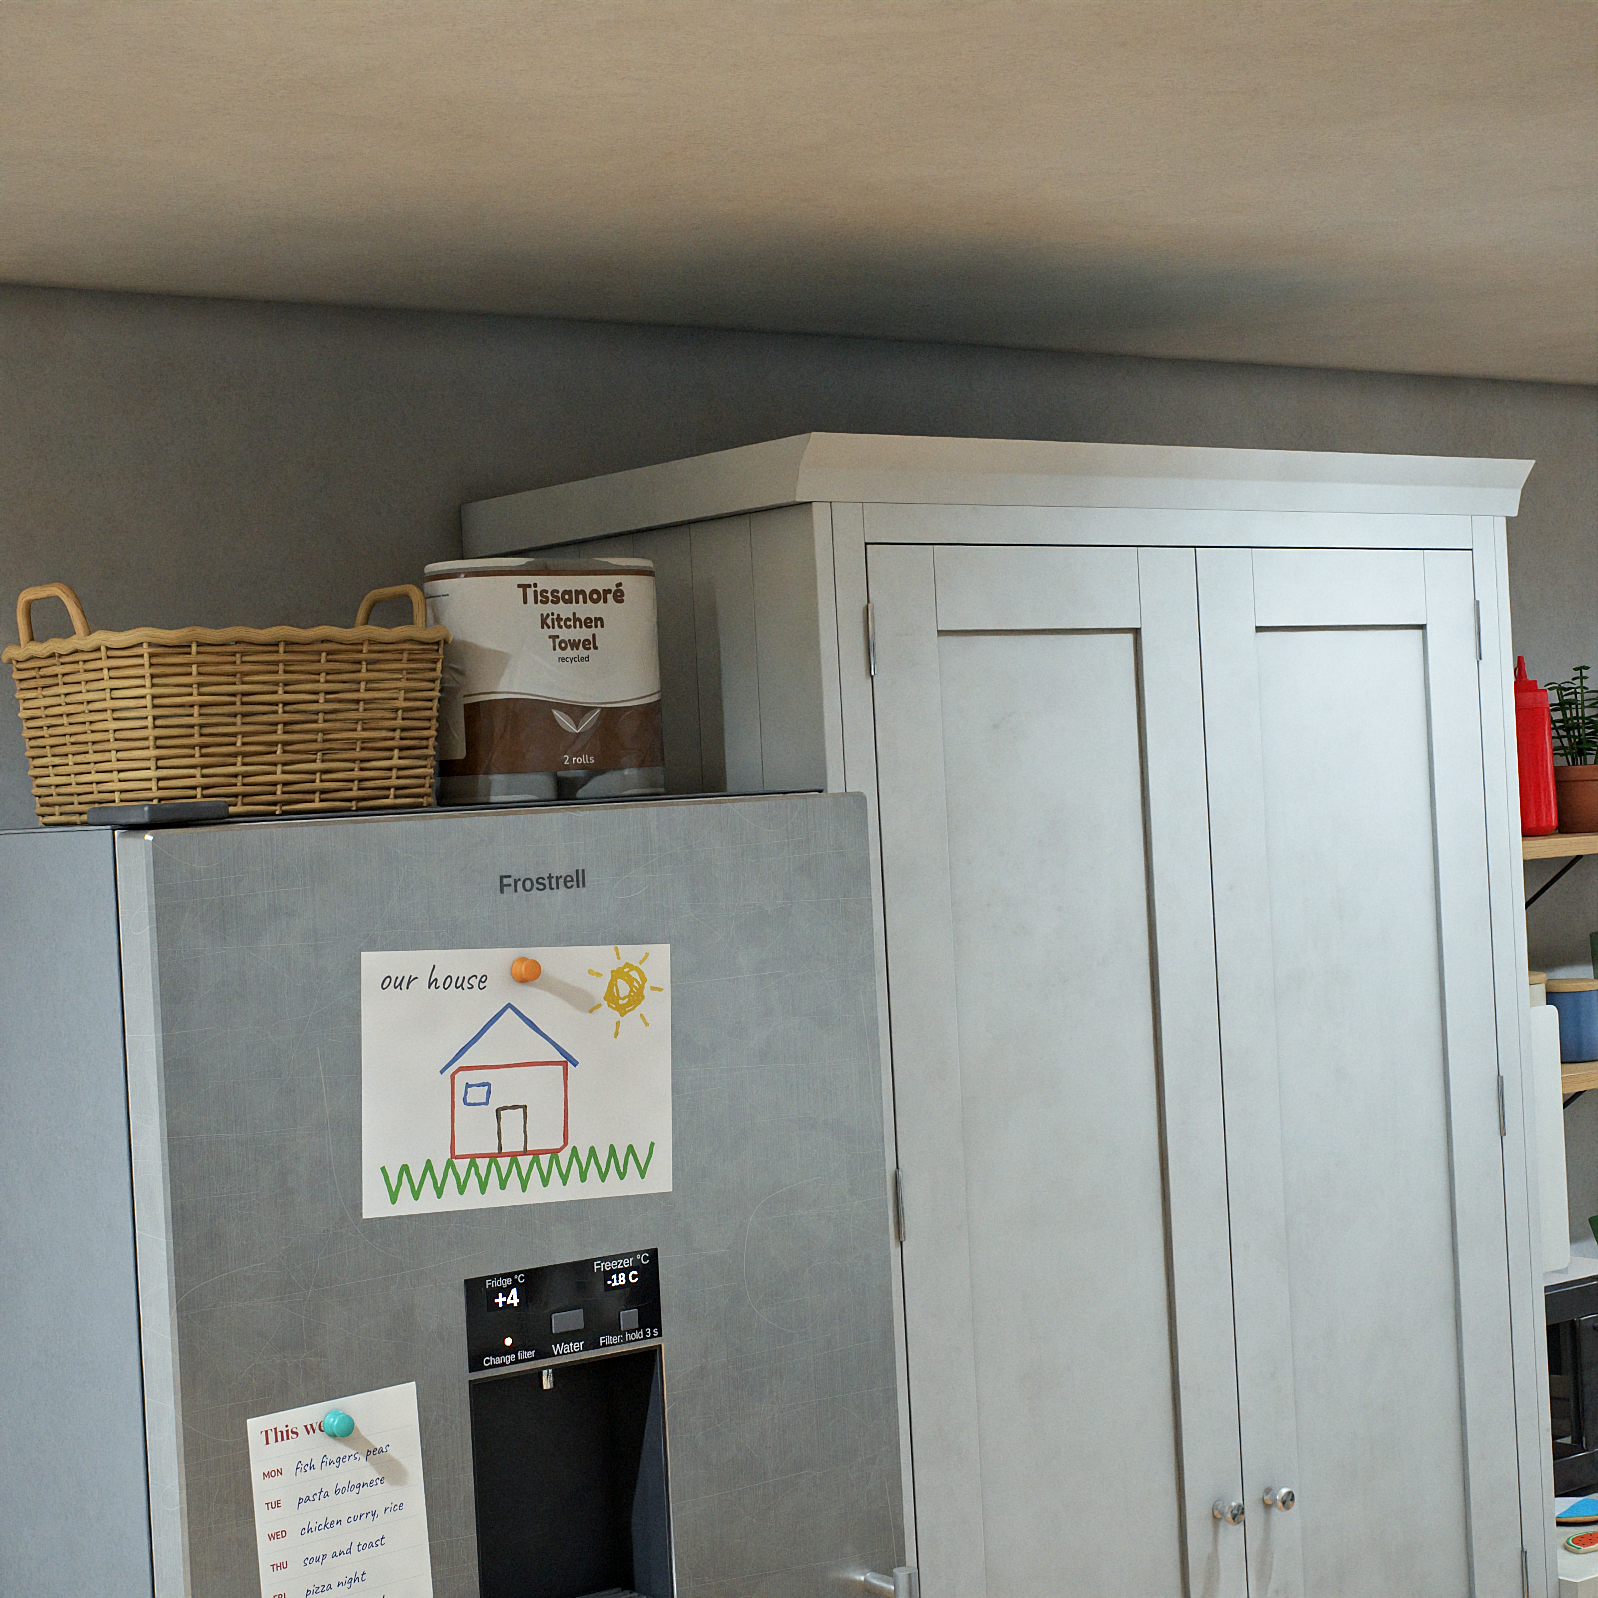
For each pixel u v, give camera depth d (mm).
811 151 2477
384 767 2561
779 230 2824
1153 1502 2975
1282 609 3112
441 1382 2355
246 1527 2249
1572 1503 3612
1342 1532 3141
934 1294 2799
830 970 2604
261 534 3059
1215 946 3040
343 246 2792
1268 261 3144
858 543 2768
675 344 3384
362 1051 2319
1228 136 2503
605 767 2729
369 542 3136
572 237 2806
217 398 3033
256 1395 2257
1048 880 2912
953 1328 2812
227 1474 2240
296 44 2044
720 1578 2515
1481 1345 3272
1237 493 3069
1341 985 3163
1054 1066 2910
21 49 2020
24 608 2515
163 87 2146
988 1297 2850
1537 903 4284
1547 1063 3396
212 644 2446
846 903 2617
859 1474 2608
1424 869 3248
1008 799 2883
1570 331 3798
